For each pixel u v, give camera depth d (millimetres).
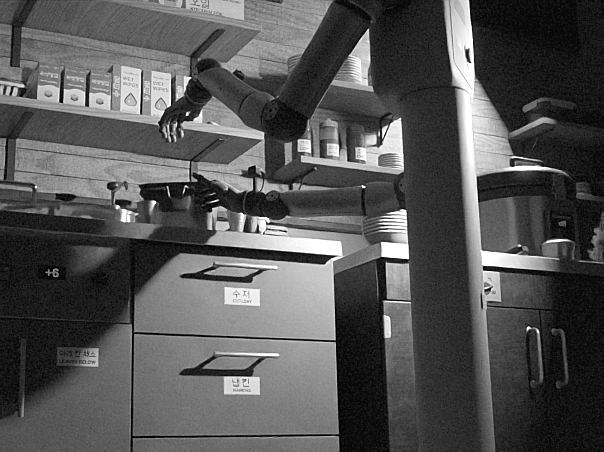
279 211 2343
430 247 1949
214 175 3195
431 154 1990
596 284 2934
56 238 2252
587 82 4112
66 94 2759
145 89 2922
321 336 2517
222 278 2424
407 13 2006
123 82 2892
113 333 2264
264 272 2482
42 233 2239
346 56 1957
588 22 4202
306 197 2323
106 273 2289
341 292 2753
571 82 4067
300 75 1945
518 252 2827
